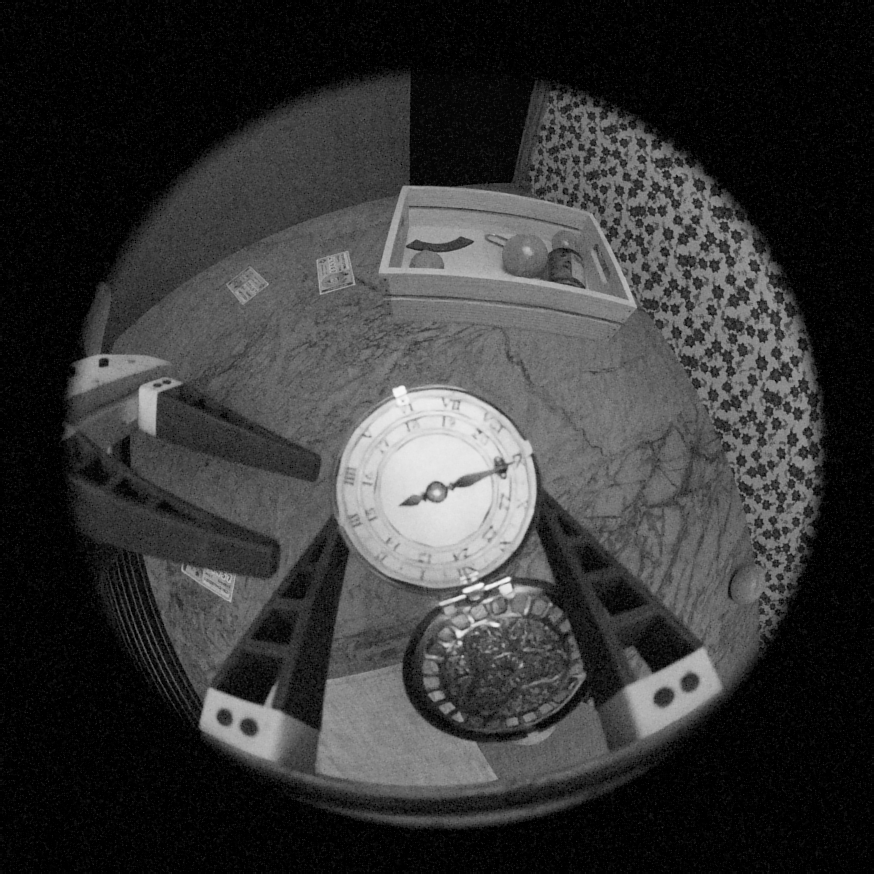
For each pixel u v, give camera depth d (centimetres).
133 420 7.5
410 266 43.4
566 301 38.7
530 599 8.2
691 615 34.3
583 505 38.9
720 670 30.1
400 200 41.2
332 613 7.0
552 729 23.5
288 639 6.2
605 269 53.2
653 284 45.4
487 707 7.5
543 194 58.2
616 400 43.8
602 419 42.7
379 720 28.9
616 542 37.6
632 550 37.4
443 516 8.4
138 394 7.6
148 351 42.3
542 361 44.8
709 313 36.1
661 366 46.8
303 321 44.7
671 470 41.2
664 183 28.2
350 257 49.4
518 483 8.5
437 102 66.9
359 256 49.6
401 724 28.9
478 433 8.5
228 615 31.5
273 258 49.4
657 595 35.5
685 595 35.4
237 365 42.0
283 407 40.4
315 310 45.4
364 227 52.5
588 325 43.2
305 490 37.4
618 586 6.0
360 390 41.7
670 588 35.8
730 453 41.6
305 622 5.6
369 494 8.3
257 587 33.2
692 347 43.2
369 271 48.4
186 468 36.8
